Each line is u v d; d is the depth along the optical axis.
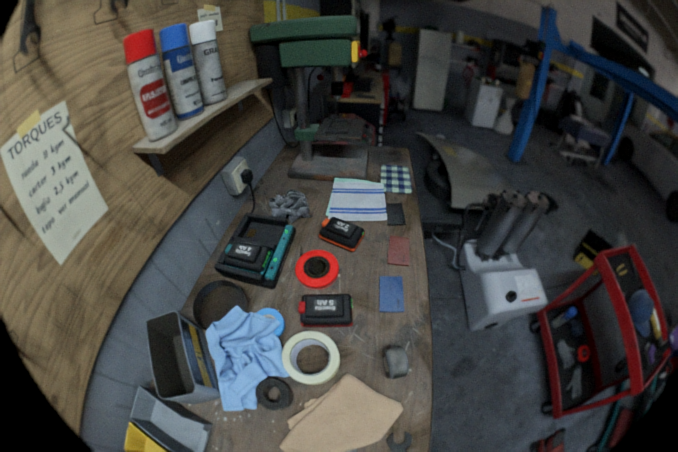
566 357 0.626
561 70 3.478
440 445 0.532
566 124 2.657
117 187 0.270
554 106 4.041
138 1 0.210
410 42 3.955
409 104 4.558
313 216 0.740
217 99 0.454
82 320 0.133
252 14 0.626
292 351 0.360
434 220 1.309
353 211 0.757
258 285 0.515
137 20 0.230
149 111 0.275
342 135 0.802
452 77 4.242
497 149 3.031
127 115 0.278
